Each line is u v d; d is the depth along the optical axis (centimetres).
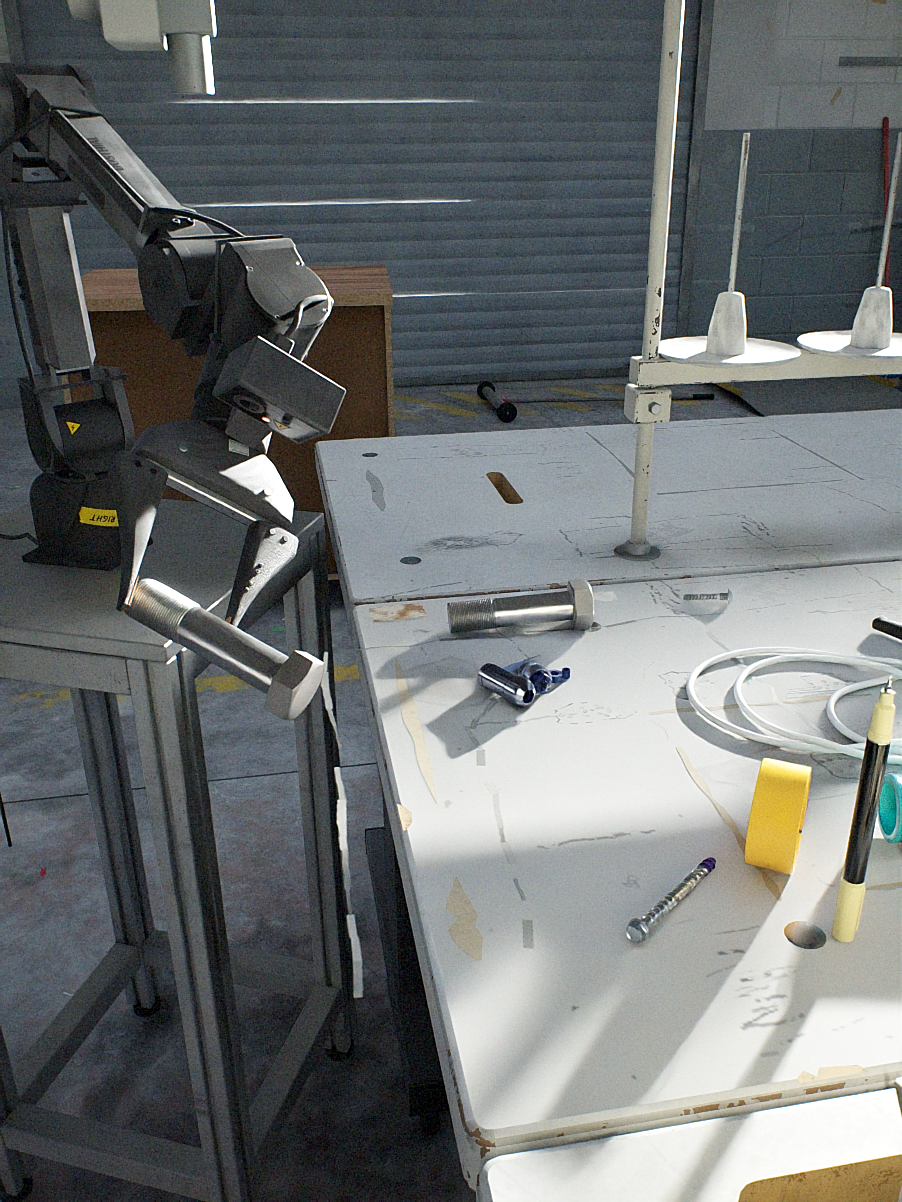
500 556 105.6
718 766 70.1
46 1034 132.3
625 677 81.7
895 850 61.7
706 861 59.8
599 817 65.0
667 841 62.7
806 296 551.8
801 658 83.6
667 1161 43.2
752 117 509.6
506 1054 48.2
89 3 56.5
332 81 466.3
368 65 465.9
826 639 87.6
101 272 281.1
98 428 97.8
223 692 242.2
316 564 114.9
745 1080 46.8
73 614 91.2
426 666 83.7
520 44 473.7
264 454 70.6
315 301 67.3
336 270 281.0
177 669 87.7
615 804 66.2
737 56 497.0
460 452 140.6
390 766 70.6
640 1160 43.2
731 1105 46.1
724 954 54.0
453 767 70.3
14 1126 119.9
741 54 497.0
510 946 54.7
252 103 463.3
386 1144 133.1
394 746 72.7
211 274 72.5
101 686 89.2
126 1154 116.5
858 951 54.1
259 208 479.9
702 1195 41.8
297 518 113.8
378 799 202.5
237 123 465.3
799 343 101.9
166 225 73.9
